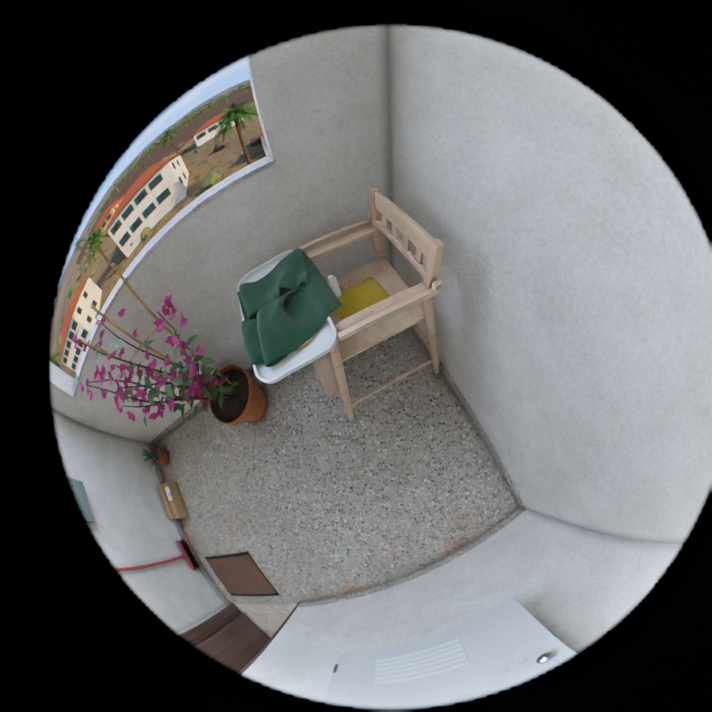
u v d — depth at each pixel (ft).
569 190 0.707
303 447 3.997
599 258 0.808
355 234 2.411
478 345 2.762
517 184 1.019
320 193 2.074
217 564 2.802
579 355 1.327
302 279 2.034
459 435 4.046
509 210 1.250
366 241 3.194
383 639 1.315
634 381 0.852
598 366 1.167
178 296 1.936
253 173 1.365
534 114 0.434
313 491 3.726
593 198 0.593
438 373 4.427
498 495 3.632
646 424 0.769
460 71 0.393
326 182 1.969
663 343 0.543
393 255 3.696
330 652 1.015
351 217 2.645
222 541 3.137
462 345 3.166
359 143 1.629
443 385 4.352
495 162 1.020
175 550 2.187
